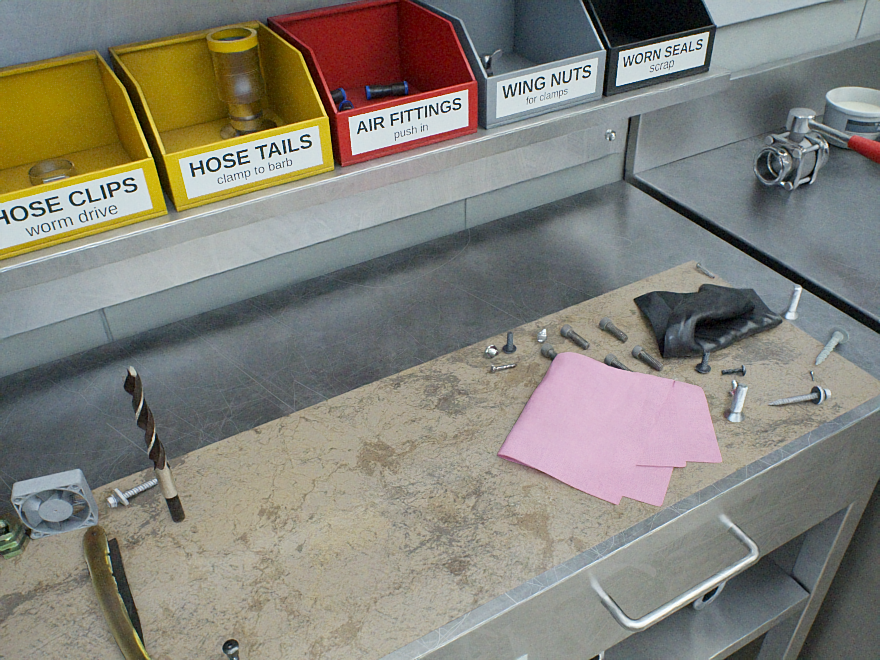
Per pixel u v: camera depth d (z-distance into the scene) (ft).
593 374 2.387
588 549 1.988
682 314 2.528
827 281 2.870
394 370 2.547
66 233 1.901
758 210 3.281
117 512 2.117
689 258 3.012
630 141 3.498
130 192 1.926
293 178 2.125
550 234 3.175
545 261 3.022
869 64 3.992
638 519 2.053
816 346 2.580
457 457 2.241
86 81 2.196
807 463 2.298
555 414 2.293
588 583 2.000
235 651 1.731
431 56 2.426
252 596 1.904
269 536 2.042
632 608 2.253
